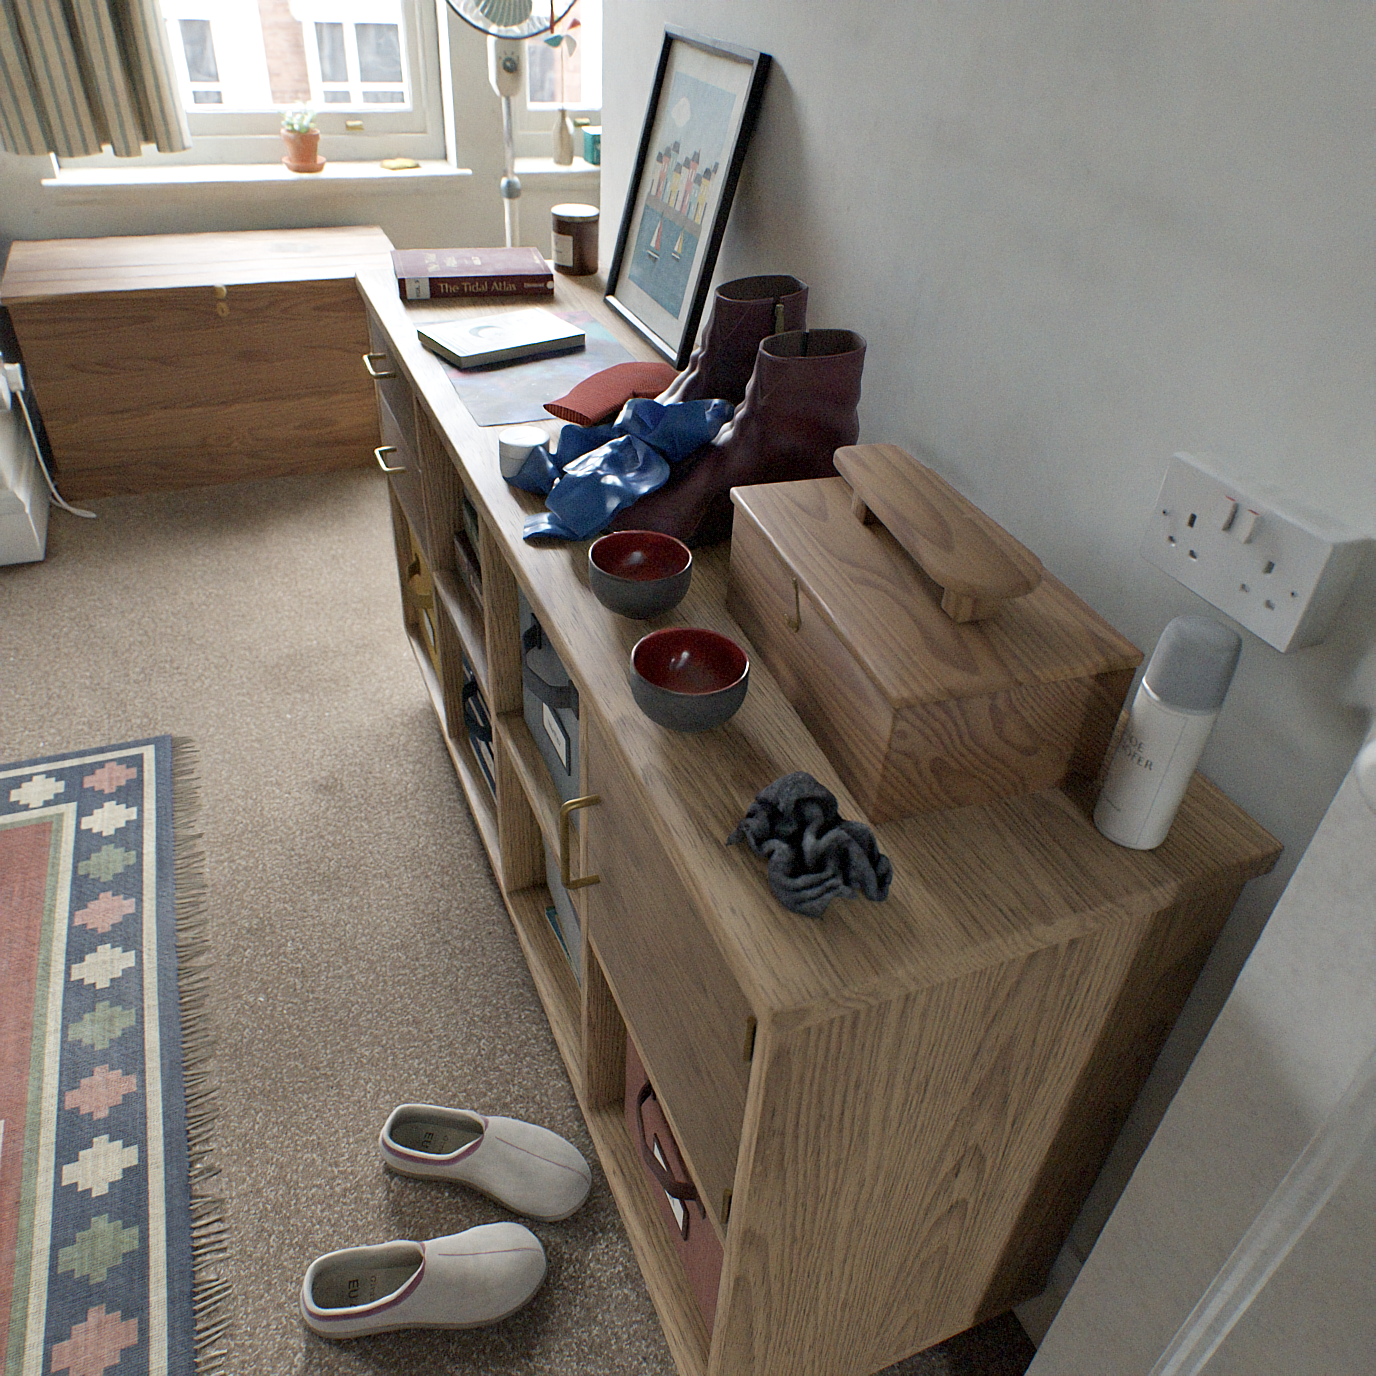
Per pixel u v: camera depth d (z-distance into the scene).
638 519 1.050
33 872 1.708
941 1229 0.956
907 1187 0.876
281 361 2.703
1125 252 0.844
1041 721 0.758
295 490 2.802
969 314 1.031
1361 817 0.598
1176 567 0.810
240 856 1.767
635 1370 1.189
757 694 0.884
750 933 0.681
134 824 1.804
